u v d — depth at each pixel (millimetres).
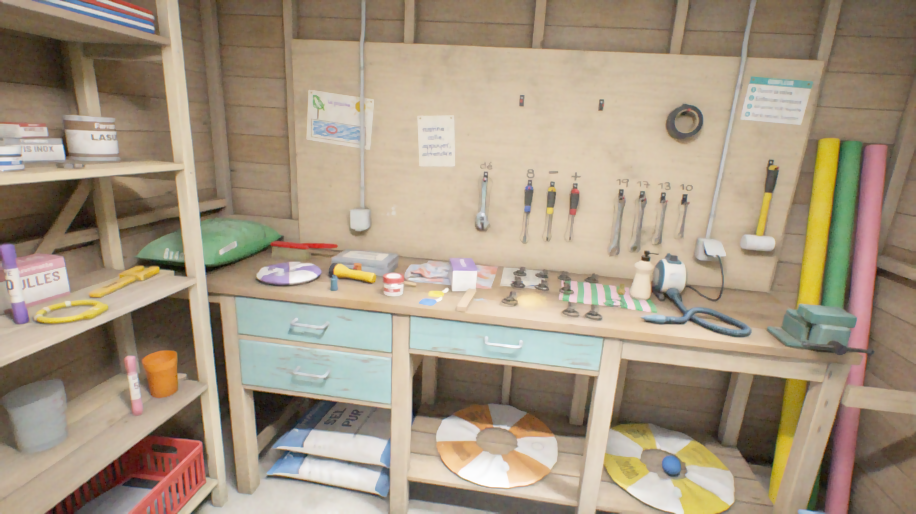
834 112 1620
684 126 1639
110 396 1395
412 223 1875
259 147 1950
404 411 1503
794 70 1547
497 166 1768
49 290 1159
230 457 1874
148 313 1681
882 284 1663
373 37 1771
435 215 1853
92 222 1419
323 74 1769
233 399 1588
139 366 1664
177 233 1613
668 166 1682
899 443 1528
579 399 1899
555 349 1368
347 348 1472
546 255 1832
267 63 1853
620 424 1932
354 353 1475
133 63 1523
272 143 1938
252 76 1875
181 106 1270
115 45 1254
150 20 1172
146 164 1209
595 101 1659
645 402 2007
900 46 1543
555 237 1808
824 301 1623
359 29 1770
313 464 1754
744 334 1304
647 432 1882
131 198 1564
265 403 2236
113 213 1409
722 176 1652
